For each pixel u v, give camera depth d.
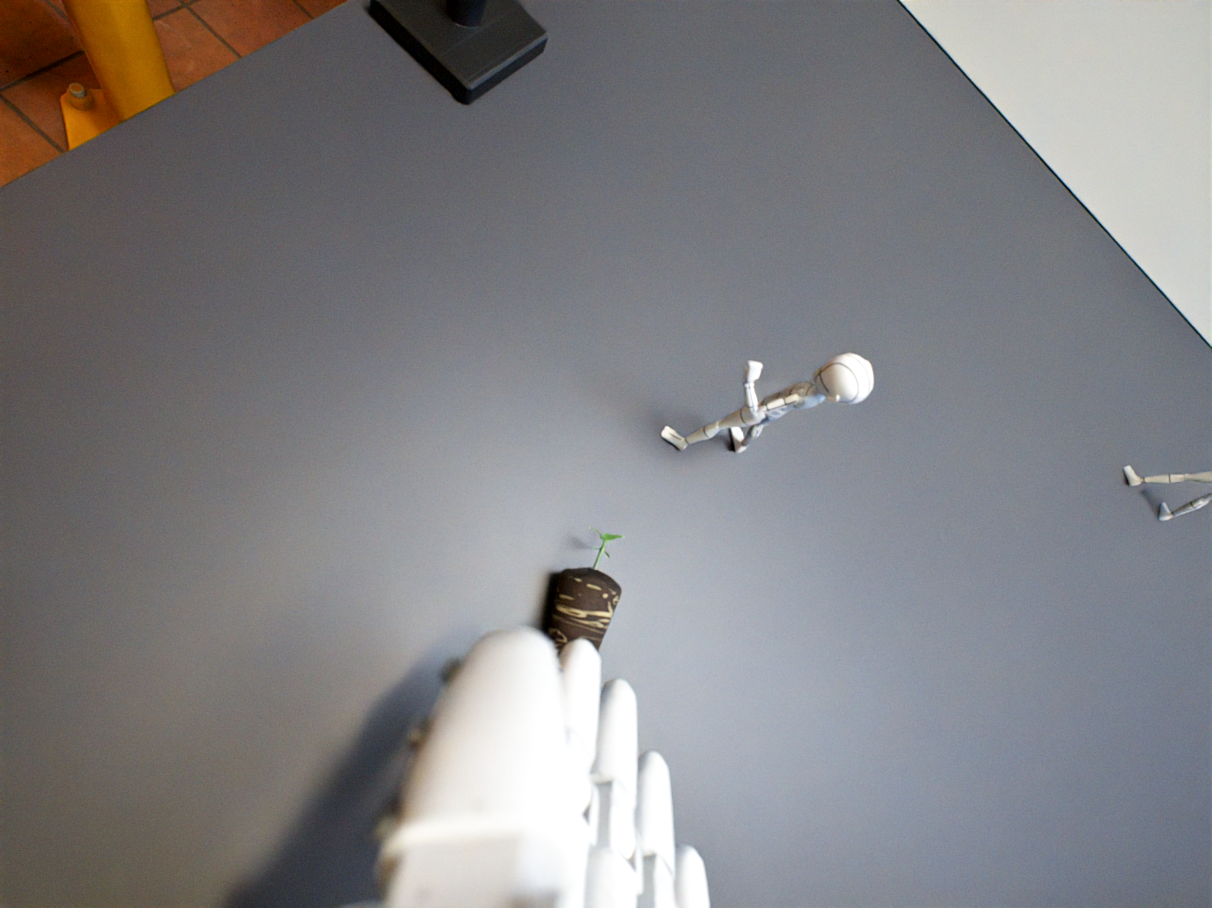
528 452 0.264
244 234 0.243
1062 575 0.362
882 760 0.289
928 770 0.297
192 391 0.224
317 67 0.271
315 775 0.210
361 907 0.205
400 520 0.239
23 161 0.888
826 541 0.308
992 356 0.386
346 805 0.211
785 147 0.364
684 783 0.254
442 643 0.234
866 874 0.273
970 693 0.317
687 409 0.297
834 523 0.312
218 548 0.215
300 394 0.237
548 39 0.321
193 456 0.219
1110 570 0.378
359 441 0.240
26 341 0.210
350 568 0.228
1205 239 0.436
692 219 0.326
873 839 0.278
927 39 0.443
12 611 0.192
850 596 0.305
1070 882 0.311
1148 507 0.406
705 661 0.270
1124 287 0.458
